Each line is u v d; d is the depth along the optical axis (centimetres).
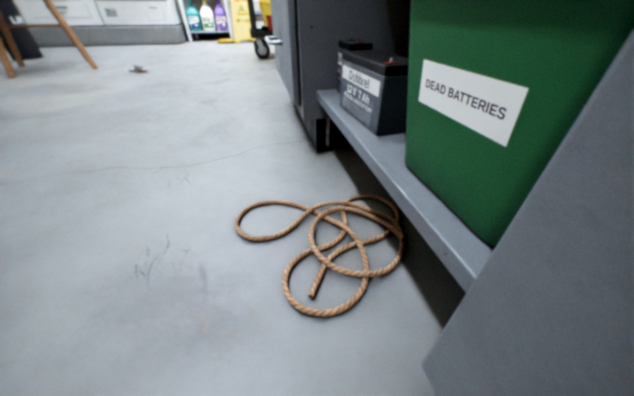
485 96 15.9
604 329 6.3
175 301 33.5
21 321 31.3
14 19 185.9
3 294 34.3
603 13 9.8
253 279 36.3
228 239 42.6
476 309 10.6
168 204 50.3
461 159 19.5
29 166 62.5
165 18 279.2
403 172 28.2
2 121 87.8
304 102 58.4
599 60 10.2
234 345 29.1
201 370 27.1
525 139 14.1
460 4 16.2
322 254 40.0
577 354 7.0
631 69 5.3
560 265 7.1
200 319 31.6
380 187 55.2
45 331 30.4
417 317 31.8
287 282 35.1
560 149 6.8
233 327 30.8
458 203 21.1
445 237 20.1
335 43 52.7
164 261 38.9
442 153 21.6
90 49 249.9
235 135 78.1
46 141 74.4
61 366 27.4
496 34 14.3
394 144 34.1
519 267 8.4
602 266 6.2
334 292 34.6
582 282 6.7
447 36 17.9
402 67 31.4
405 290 34.9
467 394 12.0
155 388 25.8
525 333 8.5
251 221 46.2
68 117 91.1
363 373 26.9
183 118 90.3
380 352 28.5
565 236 6.9
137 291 34.7
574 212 6.6
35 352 28.5
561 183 6.8
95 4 255.3
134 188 54.8
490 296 9.8
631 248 5.6
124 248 41.0
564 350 7.4
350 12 50.1
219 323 31.2
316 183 56.4
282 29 61.7
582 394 7.1
